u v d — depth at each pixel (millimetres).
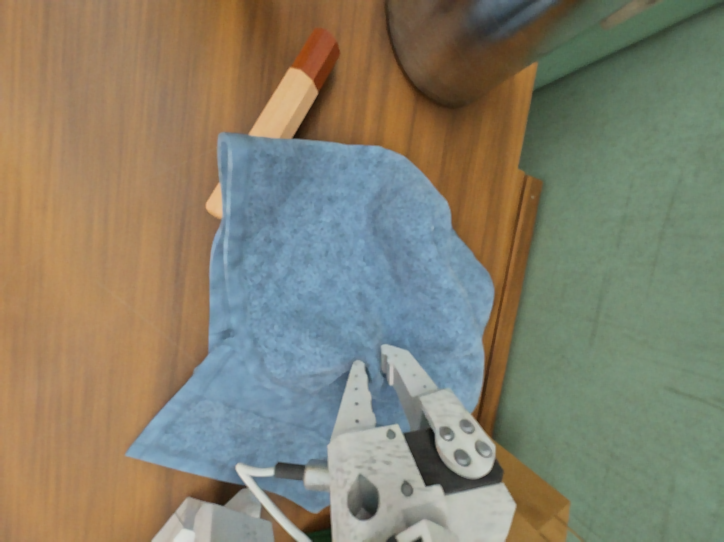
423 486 94
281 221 167
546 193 771
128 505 165
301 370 157
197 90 151
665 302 543
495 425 844
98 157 137
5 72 120
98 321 146
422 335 174
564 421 679
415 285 168
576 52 669
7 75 120
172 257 157
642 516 543
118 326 150
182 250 158
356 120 194
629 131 618
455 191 245
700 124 523
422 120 219
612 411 599
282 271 178
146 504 169
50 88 126
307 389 177
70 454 149
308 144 151
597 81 684
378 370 165
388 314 189
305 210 176
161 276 156
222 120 158
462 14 152
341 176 180
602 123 666
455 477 100
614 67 655
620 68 644
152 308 156
